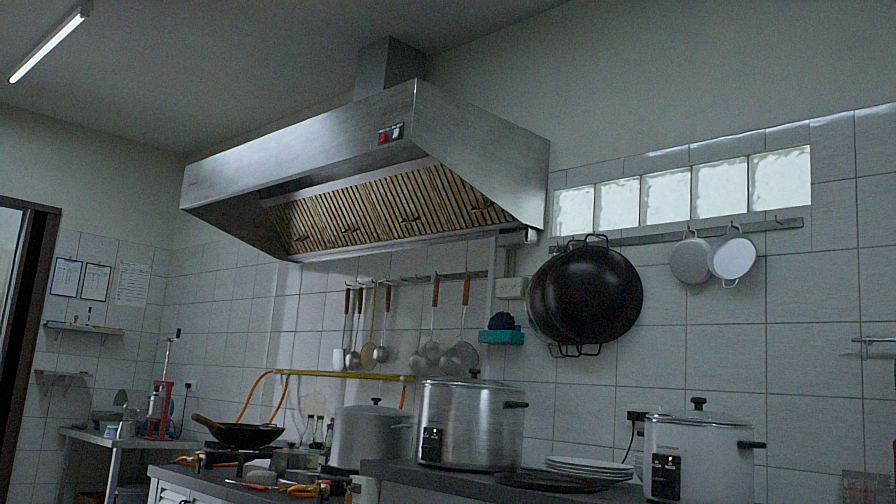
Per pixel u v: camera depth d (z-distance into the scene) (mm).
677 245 2337
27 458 4552
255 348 4190
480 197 2892
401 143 2412
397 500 2274
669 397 2312
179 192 5380
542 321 2581
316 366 3724
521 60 3090
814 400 2005
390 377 3222
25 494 4528
